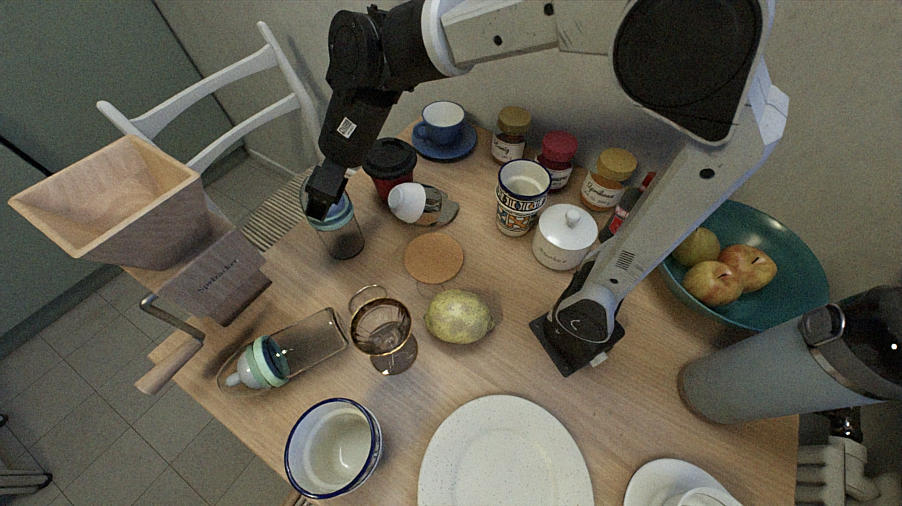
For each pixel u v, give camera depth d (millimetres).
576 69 581
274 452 410
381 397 446
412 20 245
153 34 1182
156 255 296
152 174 326
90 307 1284
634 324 510
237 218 1529
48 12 972
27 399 1108
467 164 691
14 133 1019
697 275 490
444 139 676
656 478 394
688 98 165
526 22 203
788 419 443
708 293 475
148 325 1251
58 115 1078
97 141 1184
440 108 702
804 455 497
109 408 1099
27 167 987
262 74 1127
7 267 1047
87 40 1059
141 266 290
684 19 144
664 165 244
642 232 262
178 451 1038
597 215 624
